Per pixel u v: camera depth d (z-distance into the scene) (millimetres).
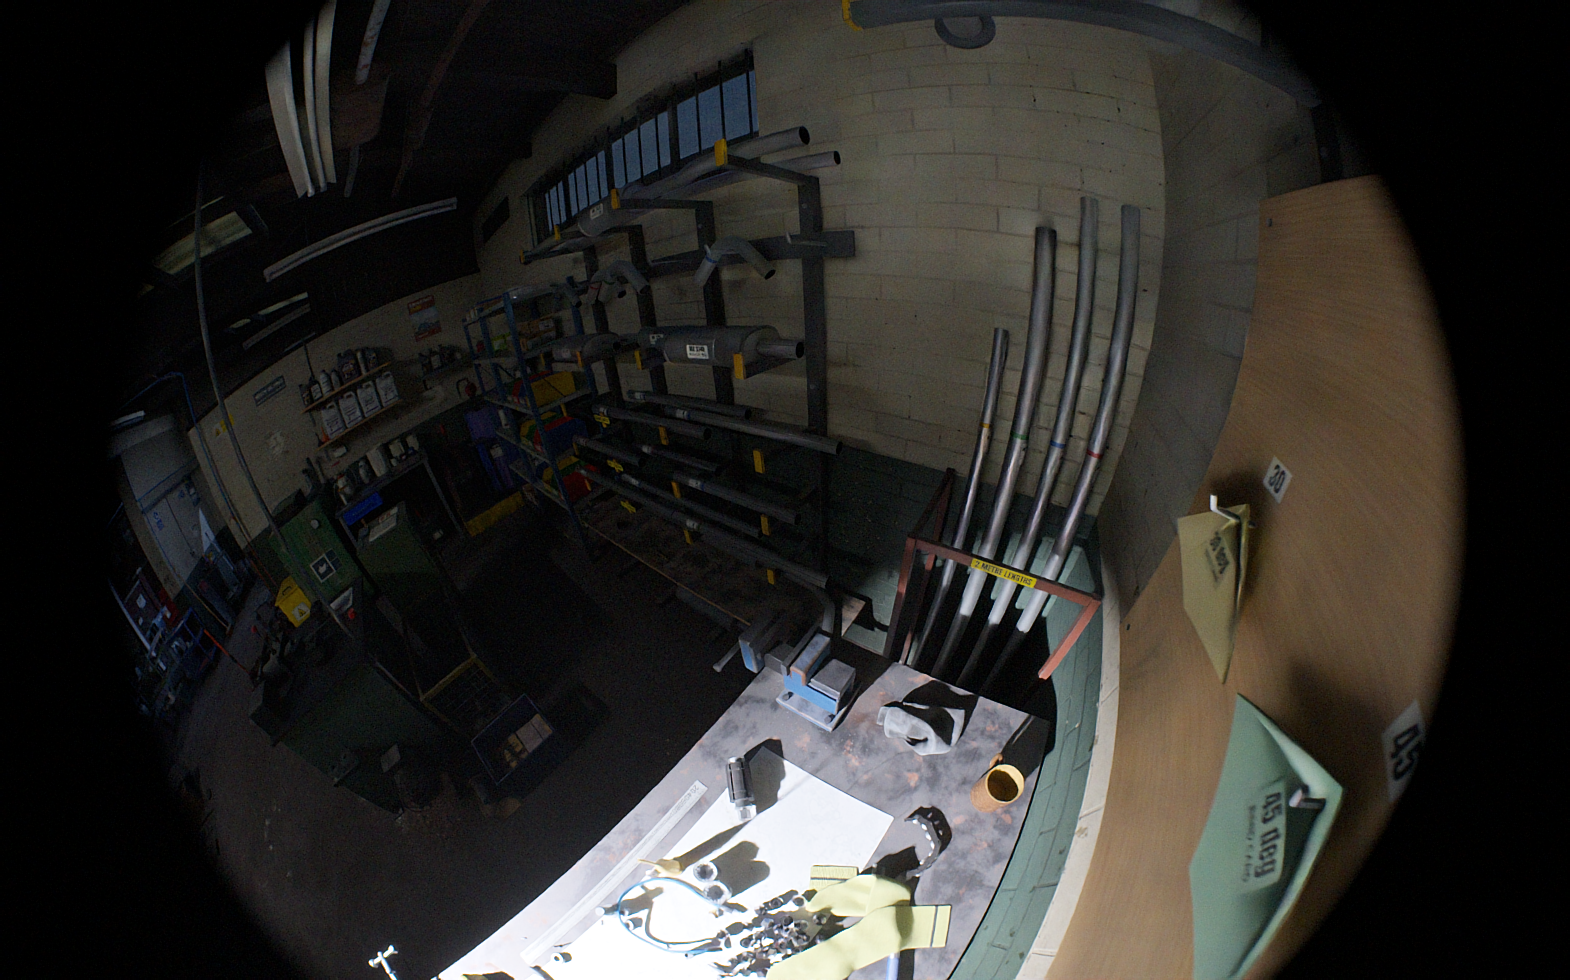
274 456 1273
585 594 2315
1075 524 875
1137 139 353
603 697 1691
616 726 1558
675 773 663
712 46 698
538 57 592
